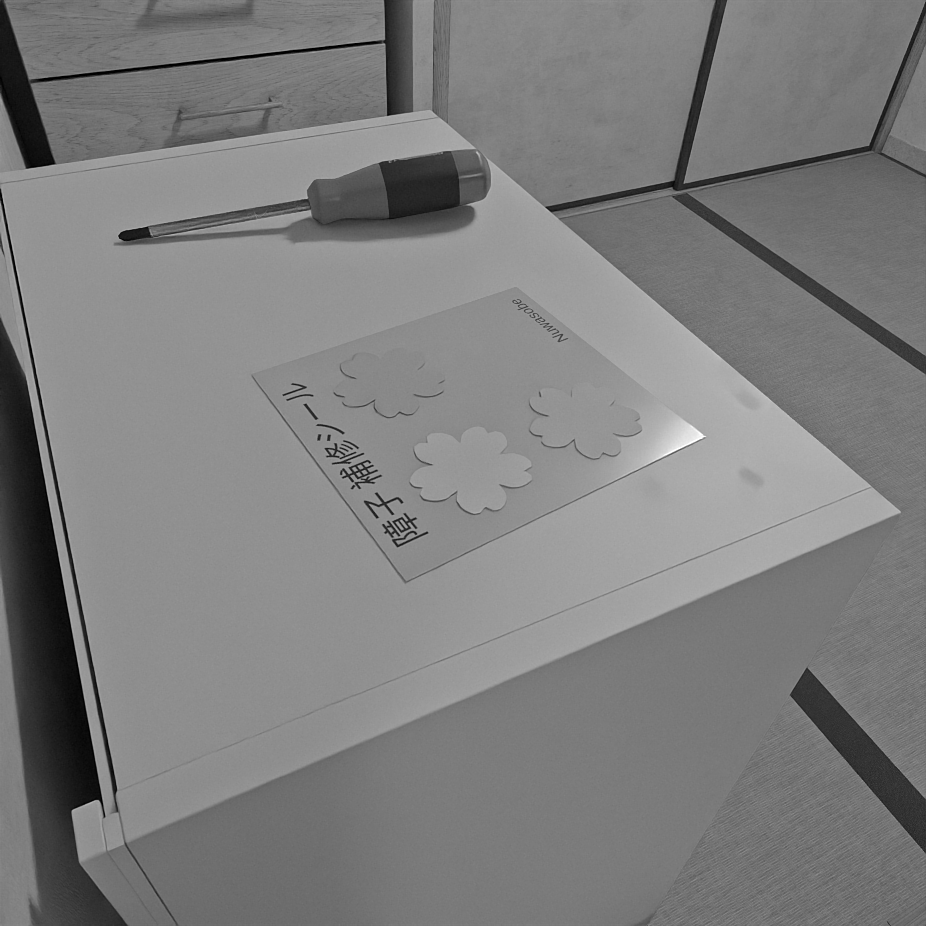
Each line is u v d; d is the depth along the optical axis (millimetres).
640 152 2348
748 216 2377
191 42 1626
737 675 336
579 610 263
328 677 242
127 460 305
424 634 254
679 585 271
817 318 1998
